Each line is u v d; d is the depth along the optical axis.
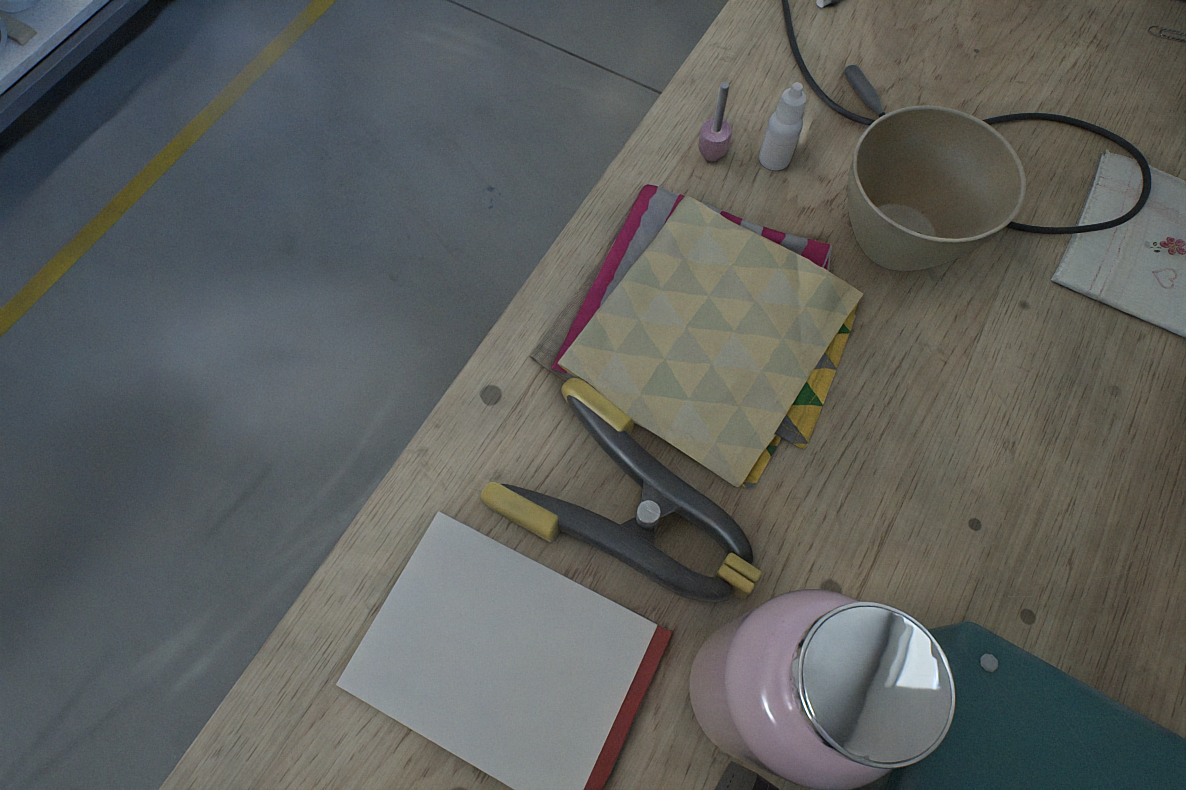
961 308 0.482
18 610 1.294
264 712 0.395
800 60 0.559
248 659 1.257
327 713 0.394
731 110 0.548
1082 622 0.406
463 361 1.466
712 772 0.381
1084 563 0.418
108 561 1.325
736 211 0.513
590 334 0.458
